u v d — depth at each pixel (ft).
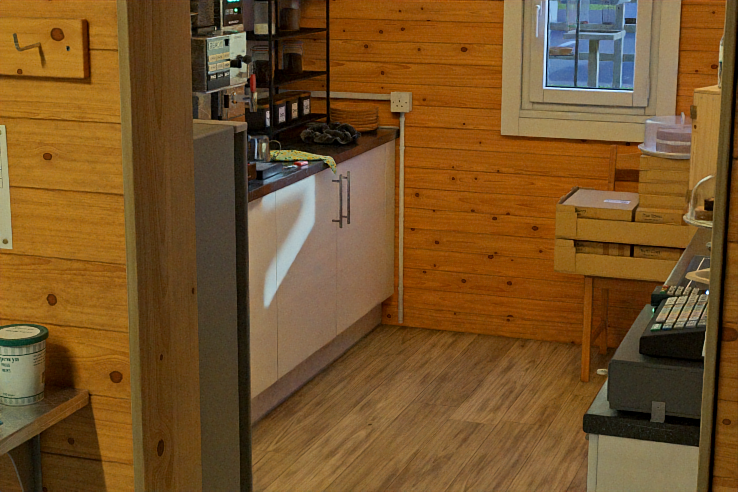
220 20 15.834
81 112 6.967
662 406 8.258
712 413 6.146
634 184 19.185
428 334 20.417
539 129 19.389
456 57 19.678
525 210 19.801
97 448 7.364
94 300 7.175
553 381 18.318
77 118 6.982
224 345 9.385
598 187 19.368
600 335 19.414
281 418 16.913
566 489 14.799
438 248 20.378
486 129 19.749
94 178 7.021
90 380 7.288
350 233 18.768
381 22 19.951
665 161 17.466
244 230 9.584
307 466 15.411
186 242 7.503
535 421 16.833
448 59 19.724
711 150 13.717
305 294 17.397
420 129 20.088
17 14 6.975
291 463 15.496
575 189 18.783
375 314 20.637
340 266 18.504
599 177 19.333
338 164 18.132
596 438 8.448
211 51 14.714
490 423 16.761
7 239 7.276
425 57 19.835
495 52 19.469
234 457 9.686
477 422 16.794
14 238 7.265
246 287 9.674
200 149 8.813
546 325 20.055
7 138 7.150
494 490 14.768
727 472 6.212
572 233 17.758
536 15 18.944
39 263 7.244
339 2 20.106
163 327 7.329
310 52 20.424
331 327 18.364
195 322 7.684
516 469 15.341
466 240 20.203
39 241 7.215
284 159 17.328
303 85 20.572
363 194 19.136
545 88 19.286
